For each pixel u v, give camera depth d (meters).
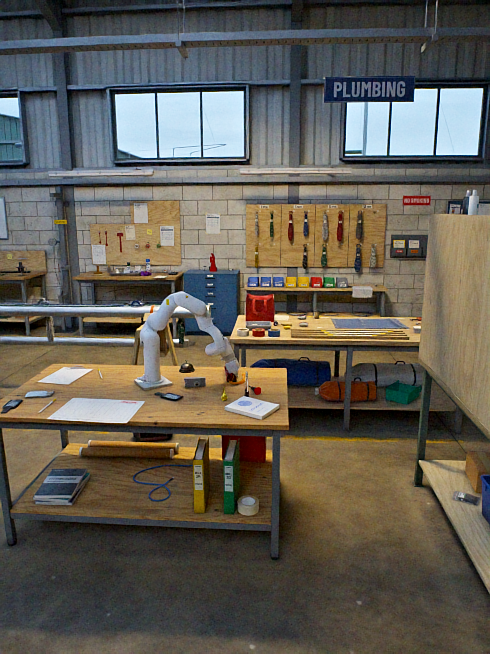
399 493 3.255
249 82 6.987
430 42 3.233
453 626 2.195
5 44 3.420
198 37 3.324
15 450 3.855
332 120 7.185
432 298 2.924
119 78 7.257
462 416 4.459
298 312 7.524
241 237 7.460
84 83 7.288
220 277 7.120
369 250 7.347
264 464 3.187
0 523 2.945
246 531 2.879
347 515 3.024
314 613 2.281
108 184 7.422
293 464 3.640
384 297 7.114
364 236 7.306
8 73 7.333
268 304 4.605
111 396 2.798
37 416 2.526
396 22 6.807
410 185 7.115
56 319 7.972
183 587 2.446
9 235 7.708
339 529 2.891
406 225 7.248
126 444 3.346
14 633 2.164
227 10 6.919
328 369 4.595
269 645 2.110
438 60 6.884
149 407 2.641
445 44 6.844
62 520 2.688
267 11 6.900
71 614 2.274
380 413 4.541
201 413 2.562
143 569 2.570
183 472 3.092
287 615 2.271
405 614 2.268
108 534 2.851
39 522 2.958
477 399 2.241
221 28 7.004
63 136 7.303
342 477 3.458
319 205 7.250
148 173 6.807
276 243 7.422
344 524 2.937
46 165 7.612
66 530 2.885
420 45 6.846
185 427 2.506
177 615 2.272
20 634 2.160
